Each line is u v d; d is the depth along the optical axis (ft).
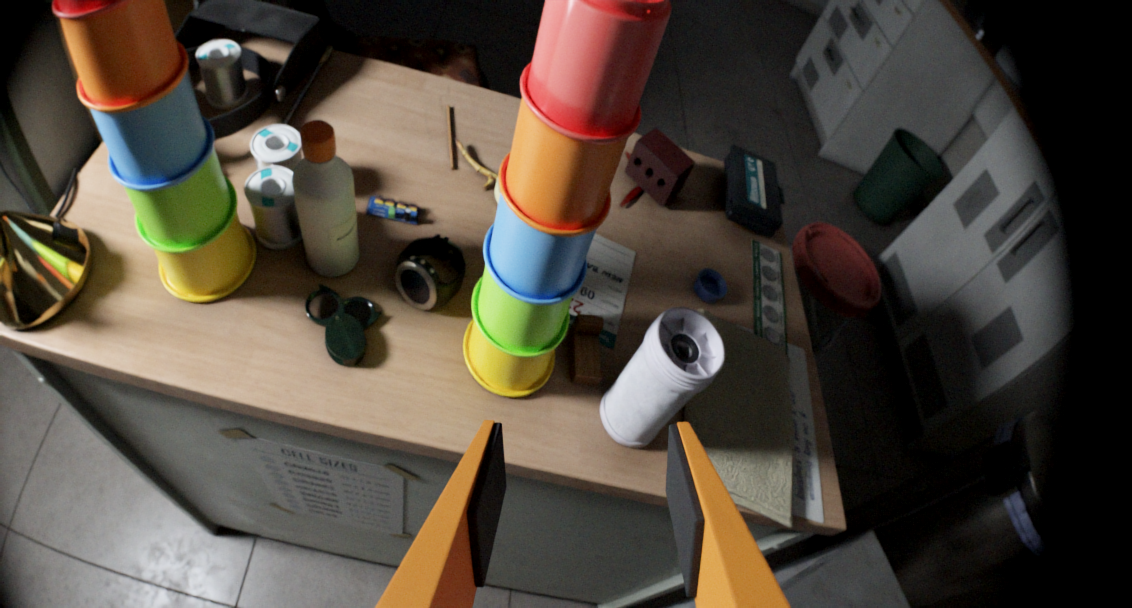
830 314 5.055
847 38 7.210
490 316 1.445
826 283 4.831
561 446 1.628
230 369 1.514
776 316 2.108
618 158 1.041
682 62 8.163
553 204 1.076
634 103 0.938
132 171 1.187
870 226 7.137
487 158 2.212
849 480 4.854
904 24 5.949
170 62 1.082
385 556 3.256
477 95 2.417
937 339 4.988
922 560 3.255
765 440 1.768
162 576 3.248
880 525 3.606
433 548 0.278
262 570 3.430
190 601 3.222
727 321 2.049
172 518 3.442
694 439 0.362
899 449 5.194
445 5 7.471
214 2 2.119
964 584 3.058
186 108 1.181
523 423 1.638
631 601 3.206
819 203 7.077
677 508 0.350
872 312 6.184
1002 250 4.284
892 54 6.276
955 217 4.935
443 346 1.712
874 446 5.135
